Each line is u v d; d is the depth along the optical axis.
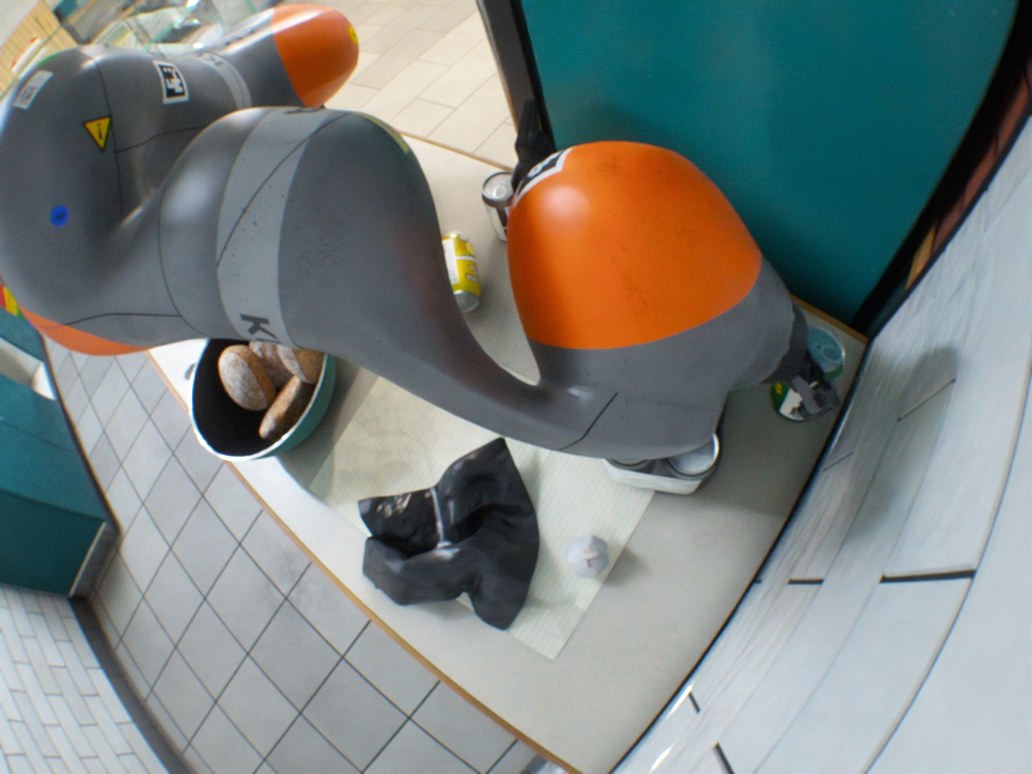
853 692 0.185
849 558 0.308
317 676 1.455
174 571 1.708
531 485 0.650
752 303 0.238
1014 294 0.213
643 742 0.485
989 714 0.086
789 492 0.577
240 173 0.202
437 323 0.243
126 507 1.881
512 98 0.831
